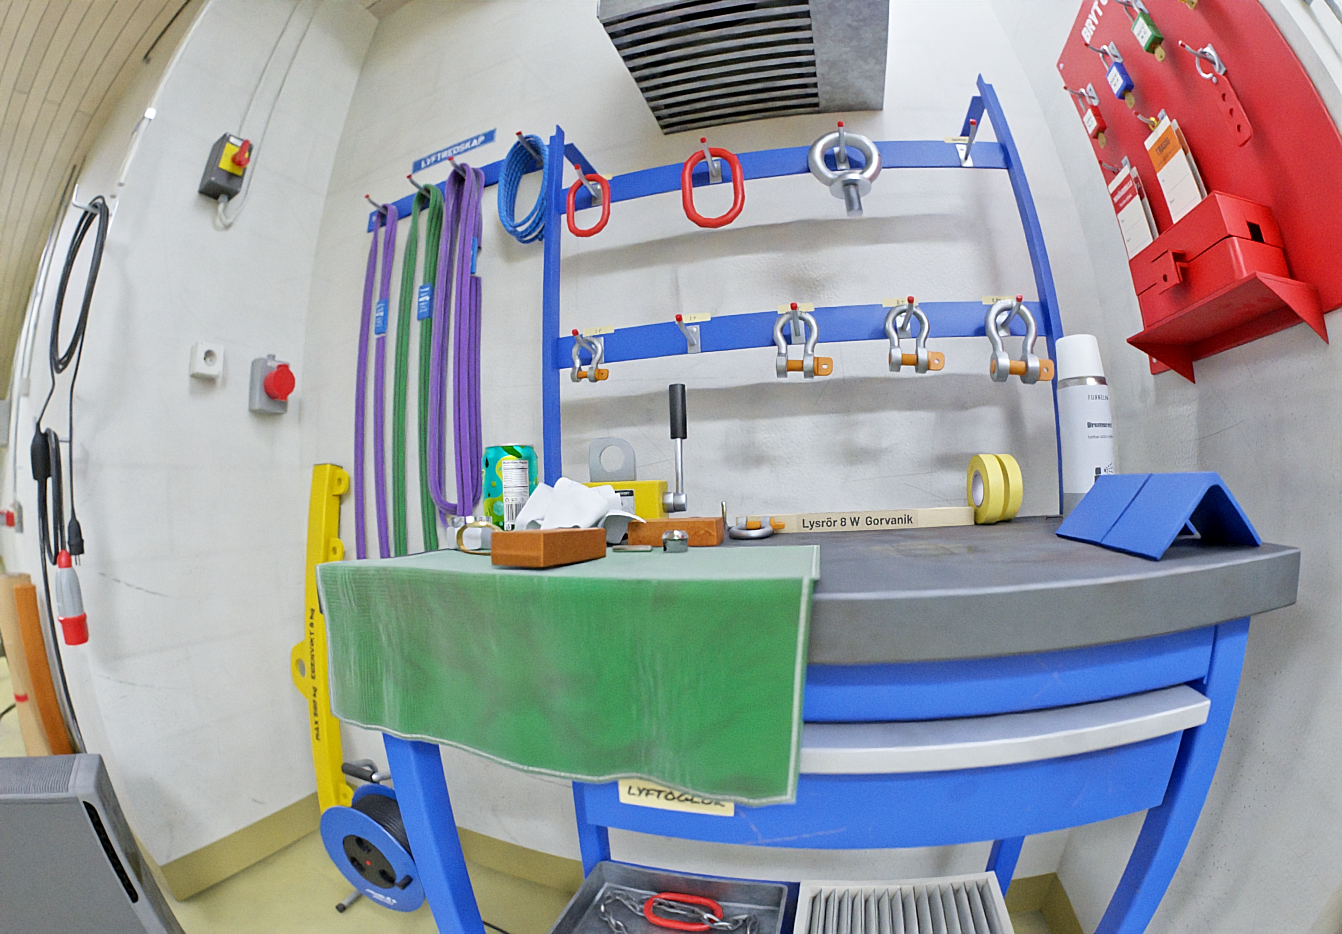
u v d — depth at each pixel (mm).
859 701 287
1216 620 189
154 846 552
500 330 985
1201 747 201
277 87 917
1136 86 359
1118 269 580
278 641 1061
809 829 293
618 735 293
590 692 294
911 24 736
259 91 865
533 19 994
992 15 676
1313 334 202
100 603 604
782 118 823
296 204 1092
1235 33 136
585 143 938
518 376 971
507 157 907
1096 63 423
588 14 947
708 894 610
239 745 878
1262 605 175
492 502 576
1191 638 217
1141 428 583
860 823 283
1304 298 186
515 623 312
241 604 969
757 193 839
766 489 838
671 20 748
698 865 863
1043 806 245
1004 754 237
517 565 371
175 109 640
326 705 984
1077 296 677
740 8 747
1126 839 458
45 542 485
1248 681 297
